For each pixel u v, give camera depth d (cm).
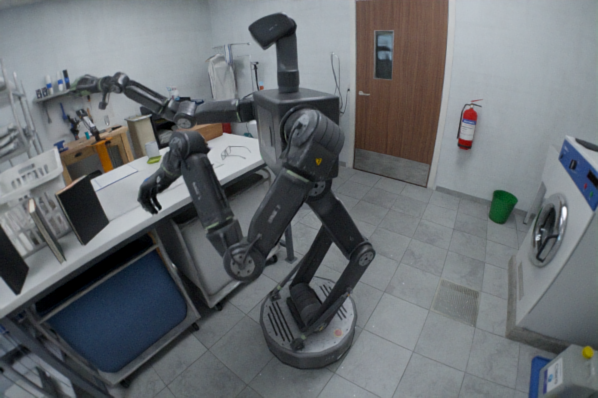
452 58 199.5
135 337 98.4
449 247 189.8
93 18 214.6
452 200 251.5
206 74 389.3
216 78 341.5
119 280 88.9
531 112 175.1
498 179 220.8
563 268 82.4
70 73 217.9
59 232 75.3
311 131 48.9
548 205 112.1
